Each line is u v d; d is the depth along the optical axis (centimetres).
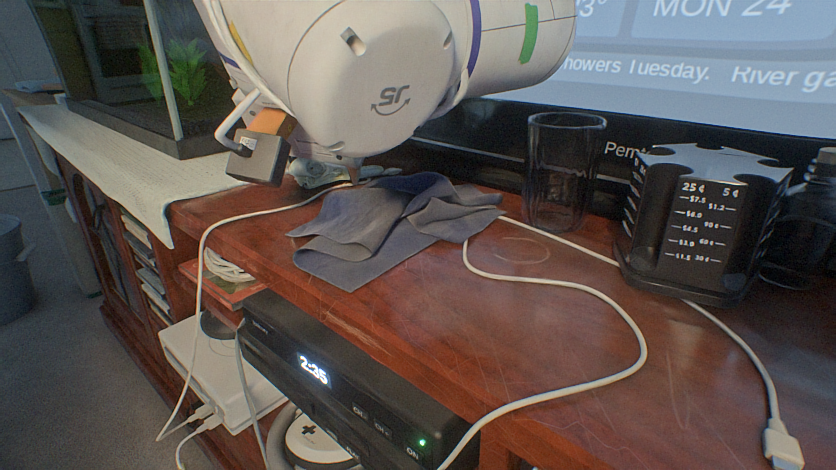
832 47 35.6
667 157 32.9
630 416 23.4
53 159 111.6
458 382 26.1
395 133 28.2
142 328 104.0
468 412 26.2
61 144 77.7
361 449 40.9
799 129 37.0
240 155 39.1
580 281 35.2
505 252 39.5
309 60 22.2
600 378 25.9
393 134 28.1
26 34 178.8
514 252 39.5
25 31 178.4
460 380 26.1
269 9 23.8
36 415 100.8
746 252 30.8
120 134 80.4
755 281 34.0
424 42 24.1
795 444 21.0
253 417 61.8
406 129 28.6
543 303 32.5
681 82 42.2
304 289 35.3
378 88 24.5
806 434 22.4
